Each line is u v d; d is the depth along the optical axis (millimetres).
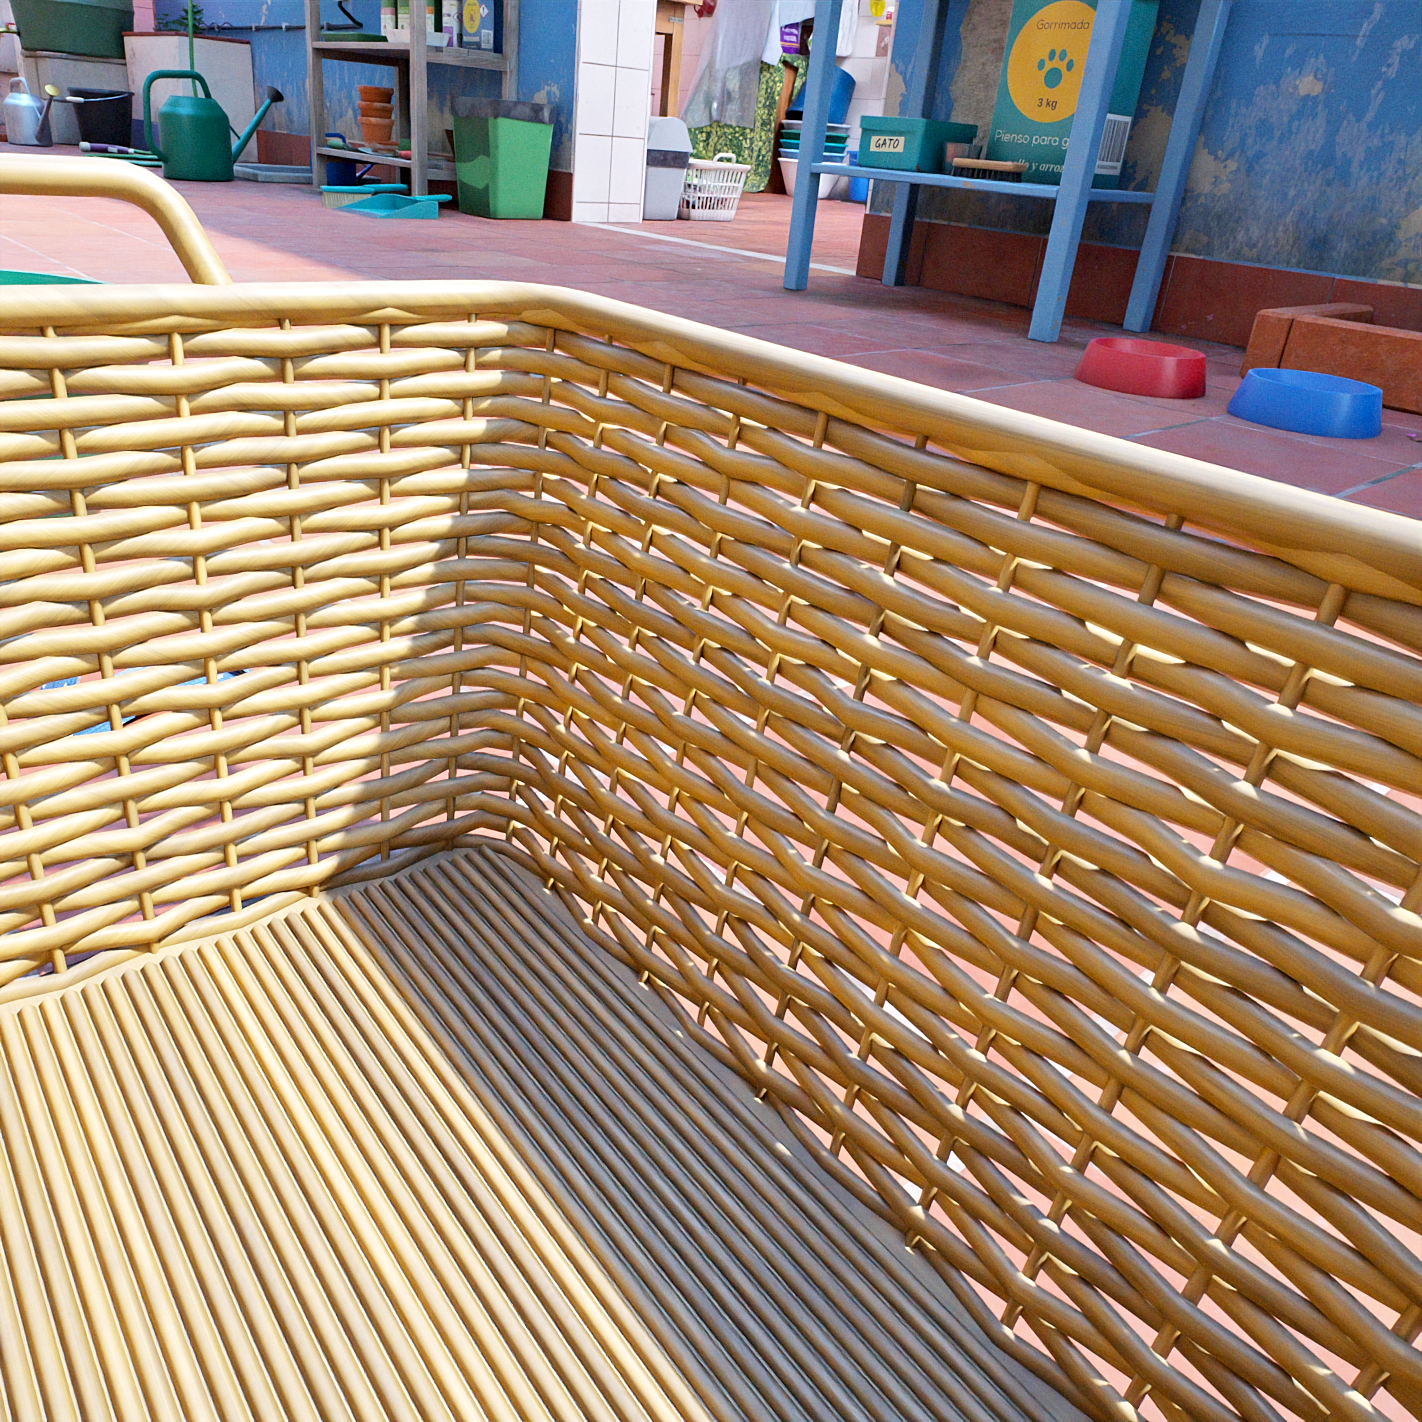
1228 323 2153
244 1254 302
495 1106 351
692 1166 337
